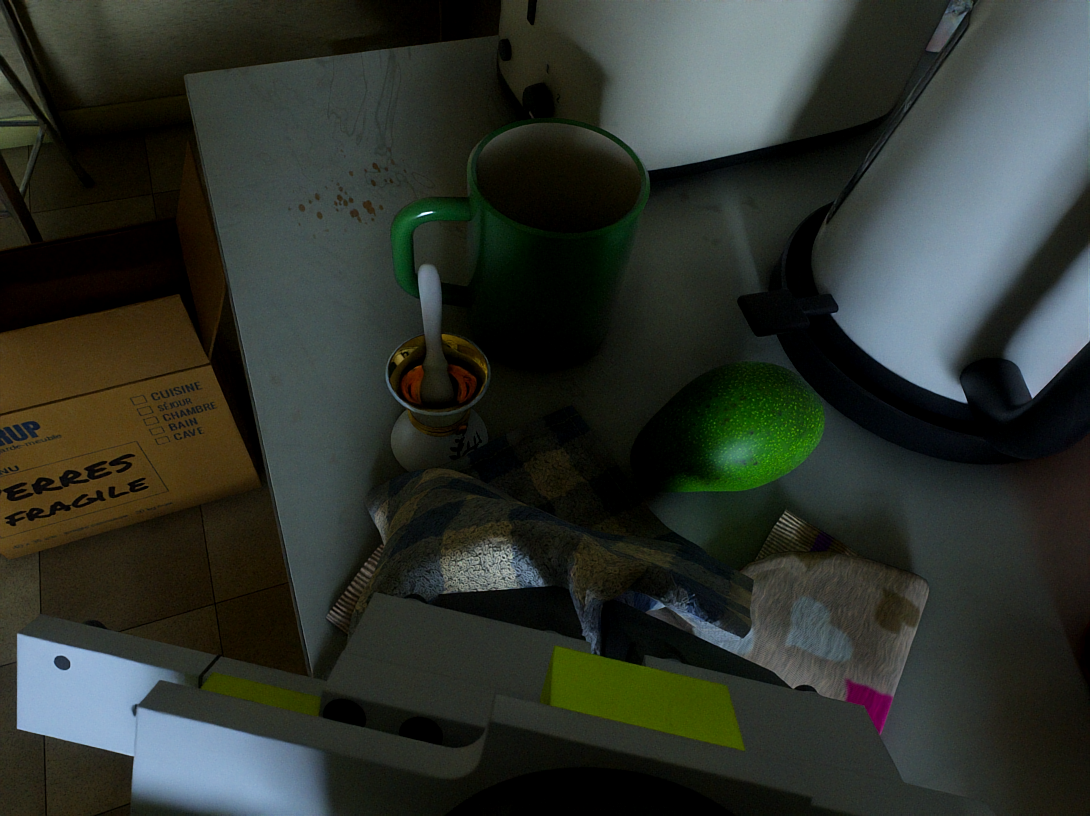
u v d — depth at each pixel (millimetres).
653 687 116
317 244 434
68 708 132
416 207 336
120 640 132
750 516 357
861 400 378
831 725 135
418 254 436
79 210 1655
